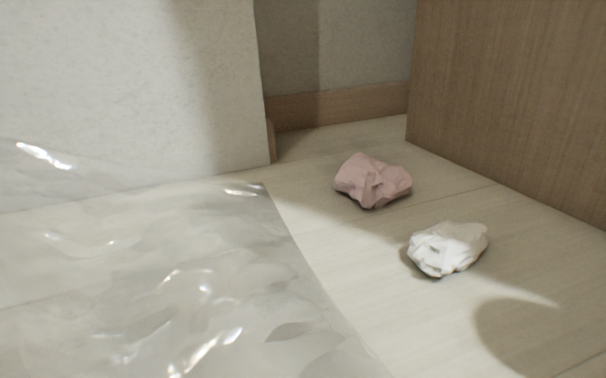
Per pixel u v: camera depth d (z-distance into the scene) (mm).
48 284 270
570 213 320
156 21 364
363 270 265
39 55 341
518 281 245
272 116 617
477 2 370
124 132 399
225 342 210
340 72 642
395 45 659
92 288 263
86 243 322
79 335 222
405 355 195
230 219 350
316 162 486
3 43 327
